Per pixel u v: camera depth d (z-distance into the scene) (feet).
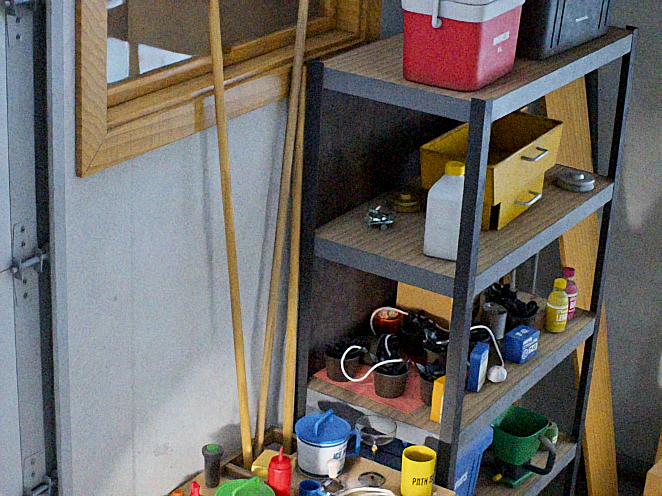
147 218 10.682
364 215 12.730
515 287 17.062
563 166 14.182
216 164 11.250
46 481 10.089
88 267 10.242
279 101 11.768
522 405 18.203
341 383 12.901
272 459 11.265
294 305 12.374
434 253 11.919
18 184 9.123
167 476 11.804
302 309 12.540
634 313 16.932
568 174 13.709
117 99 10.340
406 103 11.329
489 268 11.819
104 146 9.942
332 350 12.918
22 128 9.018
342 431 12.087
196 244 11.304
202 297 11.566
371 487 12.029
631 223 16.597
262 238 12.093
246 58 11.564
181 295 11.311
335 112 12.163
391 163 13.232
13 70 8.811
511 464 14.103
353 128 12.486
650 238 16.521
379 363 12.562
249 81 11.222
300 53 11.569
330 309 12.977
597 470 15.758
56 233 9.381
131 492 11.420
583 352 15.378
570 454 14.891
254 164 11.701
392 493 11.849
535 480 14.265
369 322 13.684
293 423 13.010
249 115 11.457
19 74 8.865
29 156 9.142
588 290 15.448
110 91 10.250
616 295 16.991
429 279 11.725
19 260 9.222
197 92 10.773
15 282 9.332
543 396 17.989
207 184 11.219
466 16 10.932
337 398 12.651
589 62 12.523
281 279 12.522
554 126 13.292
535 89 11.677
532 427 14.273
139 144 10.266
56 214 9.332
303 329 12.603
